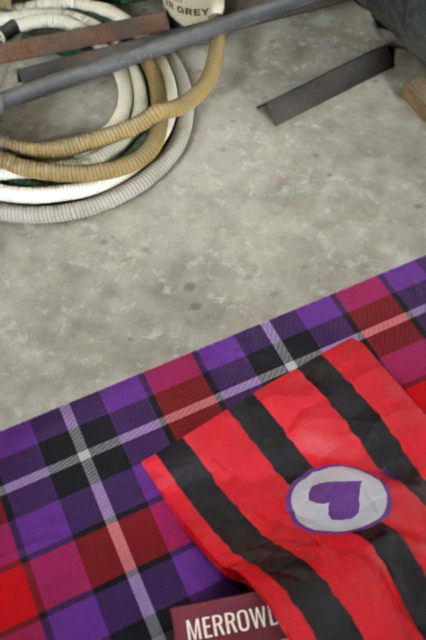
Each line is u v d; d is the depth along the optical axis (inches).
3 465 20.11
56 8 69.29
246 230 56.62
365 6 62.87
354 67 64.79
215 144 61.68
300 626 15.49
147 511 19.32
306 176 59.48
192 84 65.78
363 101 64.04
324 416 20.19
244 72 66.48
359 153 60.70
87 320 52.55
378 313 22.45
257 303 52.97
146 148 56.82
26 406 49.01
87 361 50.74
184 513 19.05
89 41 65.10
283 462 19.85
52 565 18.63
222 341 22.05
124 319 52.52
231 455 19.92
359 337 22.01
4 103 57.33
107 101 64.86
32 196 56.53
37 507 19.45
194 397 21.07
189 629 15.85
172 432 20.51
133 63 60.23
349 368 21.09
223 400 21.00
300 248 55.55
